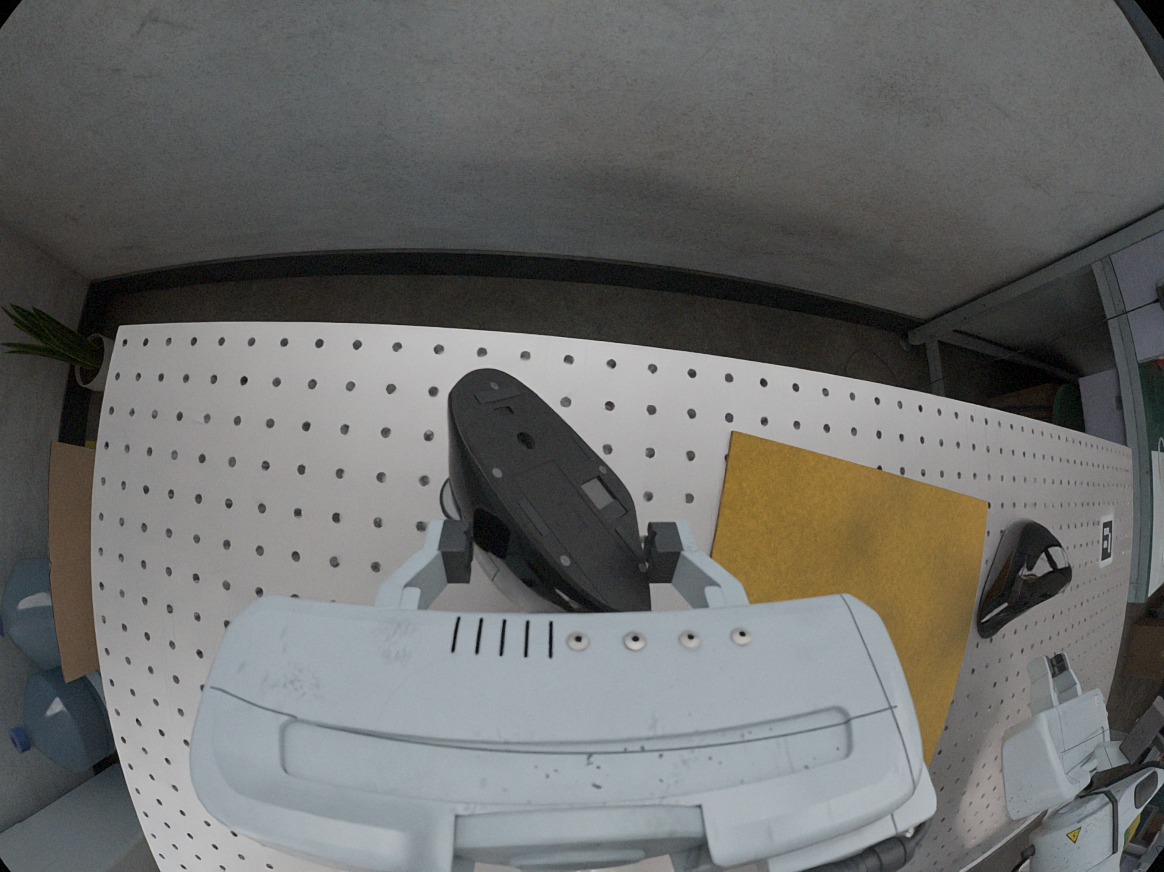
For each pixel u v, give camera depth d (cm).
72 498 49.4
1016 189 51.9
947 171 55.1
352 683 10.1
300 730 8.9
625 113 57.5
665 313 114.8
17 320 50.0
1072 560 33.3
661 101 54.5
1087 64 19.6
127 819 53.3
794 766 9.0
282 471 24.3
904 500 29.4
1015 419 33.2
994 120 39.9
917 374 125.6
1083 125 30.0
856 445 29.6
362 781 8.2
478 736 9.4
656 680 10.9
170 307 96.5
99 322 89.1
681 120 58.0
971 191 57.6
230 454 23.9
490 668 11.0
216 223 74.9
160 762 19.7
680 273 105.2
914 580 28.8
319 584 23.8
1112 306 51.2
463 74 49.4
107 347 80.7
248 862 19.5
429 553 15.1
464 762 9.0
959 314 100.6
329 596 23.8
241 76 40.6
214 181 61.6
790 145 59.8
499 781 8.8
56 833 29.8
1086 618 33.3
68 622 43.5
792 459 28.3
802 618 12.5
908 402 30.9
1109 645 34.4
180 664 21.4
